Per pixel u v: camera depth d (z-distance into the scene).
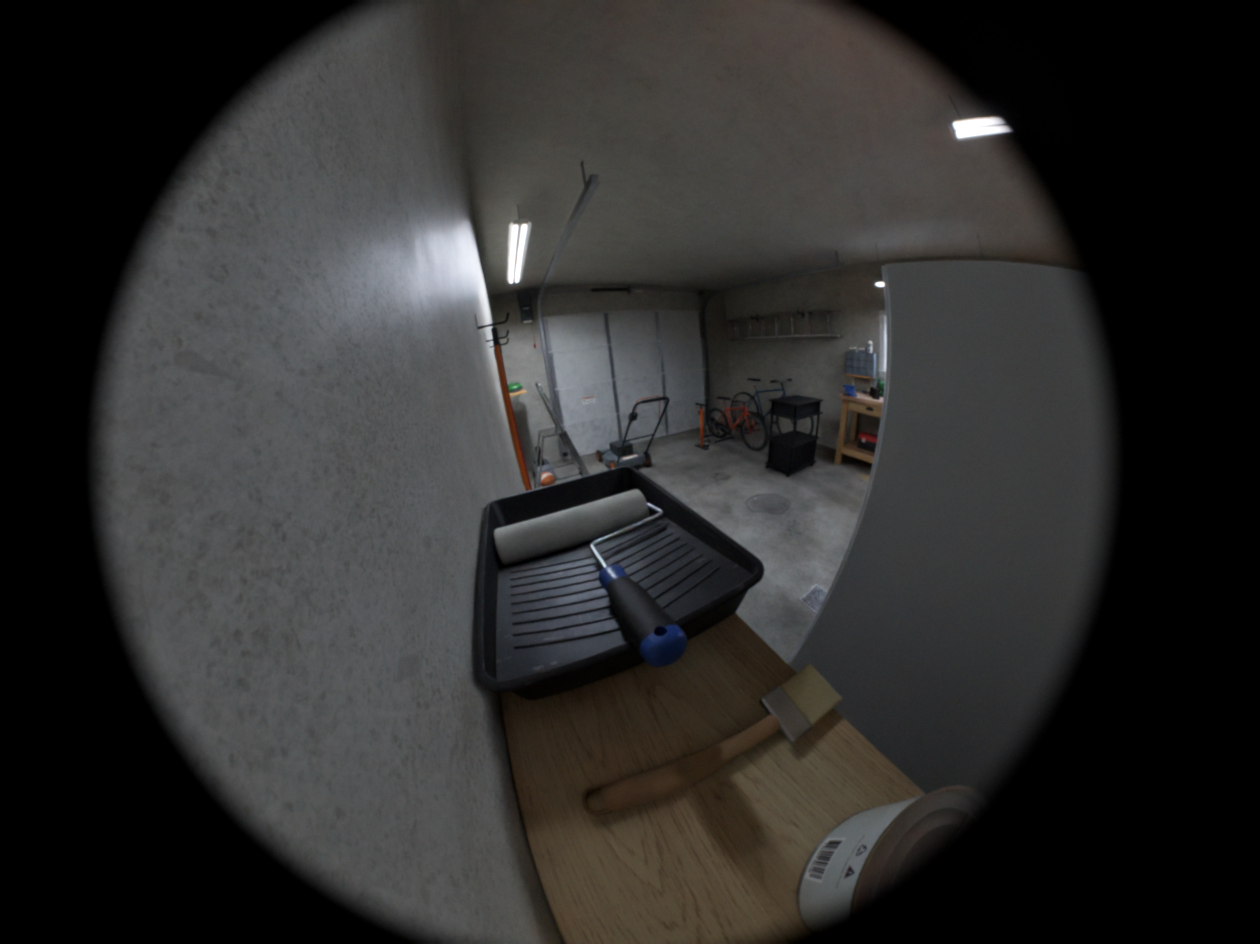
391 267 0.158
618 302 3.720
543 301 3.357
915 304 0.120
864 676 0.199
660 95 0.466
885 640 0.181
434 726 0.081
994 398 0.070
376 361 0.140
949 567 0.118
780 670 0.168
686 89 0.417
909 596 0.161
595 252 2.313
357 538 0.093
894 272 0.126
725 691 0.166
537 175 0.989
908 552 0.168
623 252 2.382
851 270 2.024
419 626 0.120
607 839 0.066
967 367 0.090
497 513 0.439
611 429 4.253
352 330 0.108
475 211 1.192
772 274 2.992
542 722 0.160
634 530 0.374
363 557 0.093
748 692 0.159
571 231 1.461
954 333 0.093
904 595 0.167
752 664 0.183
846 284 2.175
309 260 0.059
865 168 0.530
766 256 2.341
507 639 0.203
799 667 0.325
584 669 0.161
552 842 0.063
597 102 0.511
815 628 0.299
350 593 0.075
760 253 2.276
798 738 0.102
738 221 1.614
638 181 1.151
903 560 0.174
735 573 0.238
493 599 0.255
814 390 3.206
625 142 0.787
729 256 2.478
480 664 0.161
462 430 0.405
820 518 1.857
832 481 2.337
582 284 3.407
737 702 0.154
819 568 1.394
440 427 0.283
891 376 0.169
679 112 0.558
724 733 0.131
